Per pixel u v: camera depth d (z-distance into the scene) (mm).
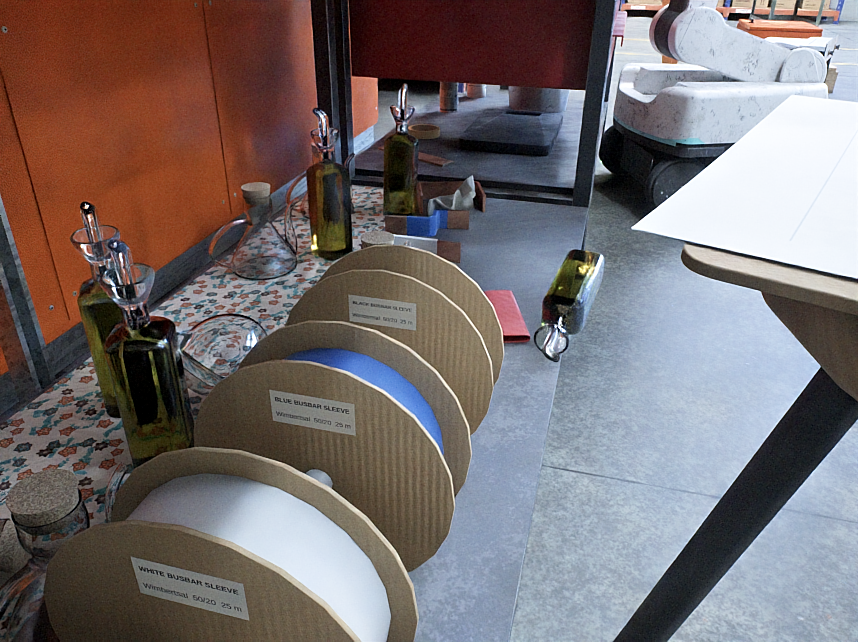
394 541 570
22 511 500
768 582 887
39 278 1192
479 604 616
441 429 584
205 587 378
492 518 709
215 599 380
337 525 421
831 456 1109
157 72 1423
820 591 875
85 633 435
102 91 1278
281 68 1943
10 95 1085
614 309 1550
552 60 1560
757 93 1913
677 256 1822
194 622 397
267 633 383
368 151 1956
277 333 582
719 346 1412
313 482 411
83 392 895
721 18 1940
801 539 952
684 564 336
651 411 1210
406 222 1382
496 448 808
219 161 1696
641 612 369
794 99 309
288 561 384
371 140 2817
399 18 1604
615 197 2246
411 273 716
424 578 640
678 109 1909
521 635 813
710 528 318
